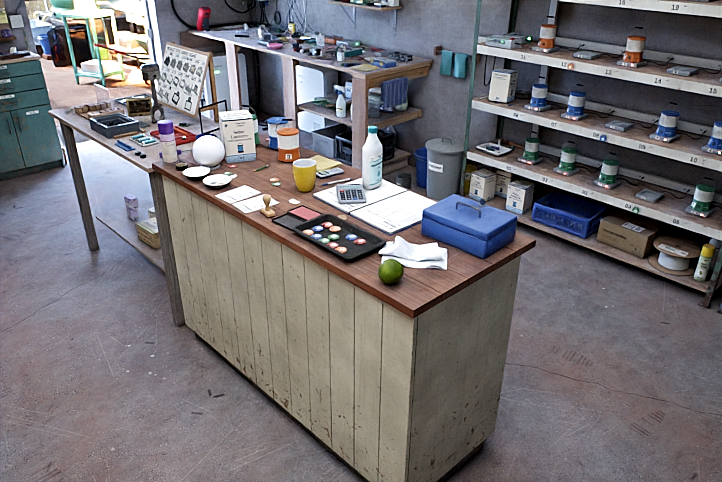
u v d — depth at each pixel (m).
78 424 2.500
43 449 2.381
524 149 3.938
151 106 3.311
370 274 1.788
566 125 3.528
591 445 2.419
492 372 2.165
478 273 1.801
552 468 2.316
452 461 2.195
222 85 5.912
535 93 3.721
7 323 3.113
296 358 2.257
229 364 2.824
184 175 2.398
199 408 2.585
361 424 2.069
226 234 2.346
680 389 2.709
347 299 1.887
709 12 2.818
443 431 2.057
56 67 8.300
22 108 4.668
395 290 1.712
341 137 4.736
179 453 2.368
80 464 2.318
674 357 2.907
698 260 3.531
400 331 1.743
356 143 4.458
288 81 4.813
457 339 1.897
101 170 4.984
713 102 3.291
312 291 2.022
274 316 2.276
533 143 3.868
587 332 3.078
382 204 2.198
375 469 2.098
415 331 1.709
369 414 2.010
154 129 3.113
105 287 3.419
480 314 1.945
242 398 2.640
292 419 2.523
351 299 1.871
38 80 4.664
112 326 3.096
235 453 2.370
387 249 1.885
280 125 2.672
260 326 2.389
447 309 1.789
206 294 2.675
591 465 2.330
